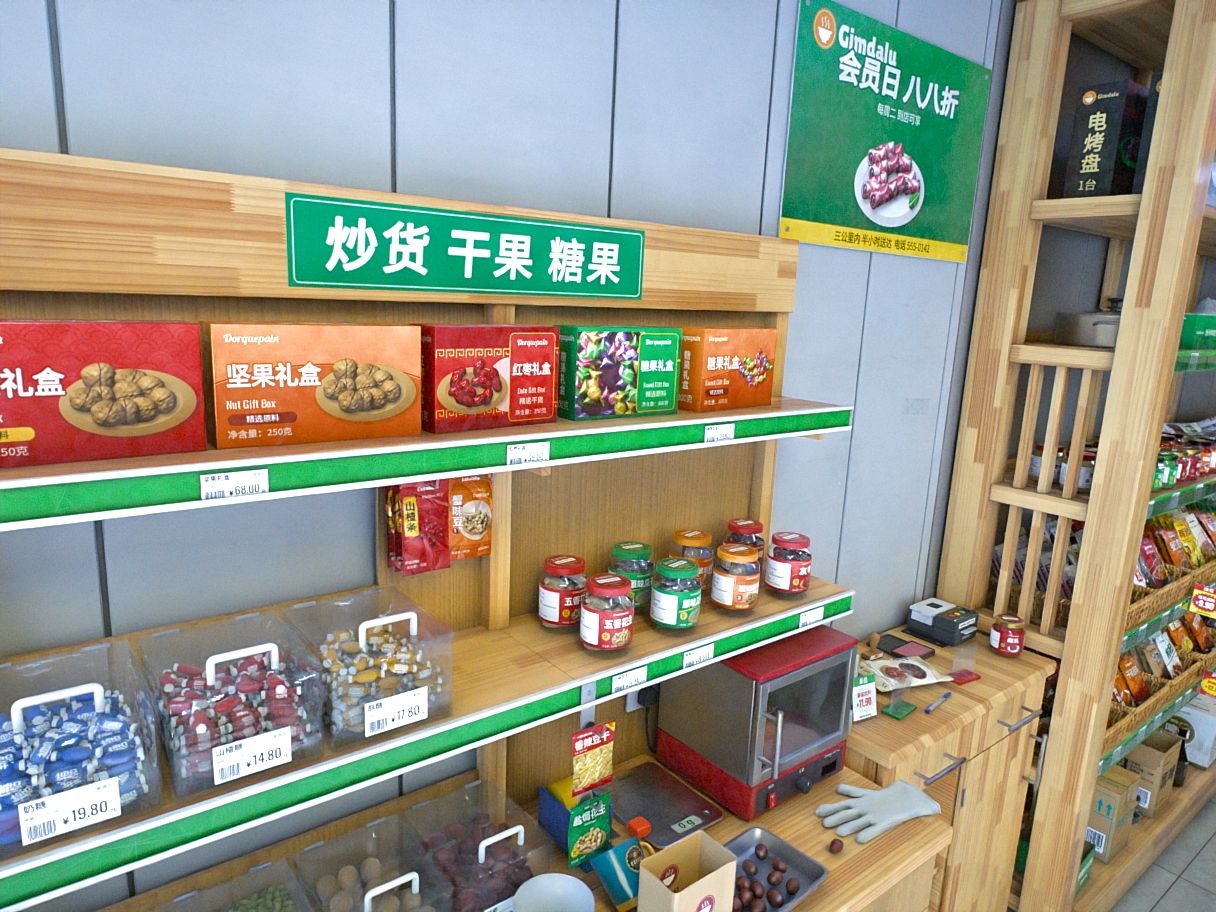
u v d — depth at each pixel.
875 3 1.777
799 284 1.797
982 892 2.174
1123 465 2.009
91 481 0.805
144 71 0.970
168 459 0.895
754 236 1.578
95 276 0.920
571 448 1.175
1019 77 2.120
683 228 1.459
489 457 1.091
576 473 1.463
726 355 1.453
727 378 1.467
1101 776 2.540
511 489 1.381
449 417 1.126
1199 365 2.201
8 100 0.897
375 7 1.121
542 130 1.321
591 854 1.257
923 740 1.745
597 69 1.365
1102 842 2.506
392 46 1.152
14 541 0.978
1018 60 2.118
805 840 1.467
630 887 1.246
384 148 1.166
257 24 1.035
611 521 1.539
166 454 0.920
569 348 1.269
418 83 1.179
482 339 1.139
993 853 2.170
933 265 2.119
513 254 1.251
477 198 1.272
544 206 1.351
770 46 1.604
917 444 2.239
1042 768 2.243
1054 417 2.158
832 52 1.711
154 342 0.890
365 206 1.095
